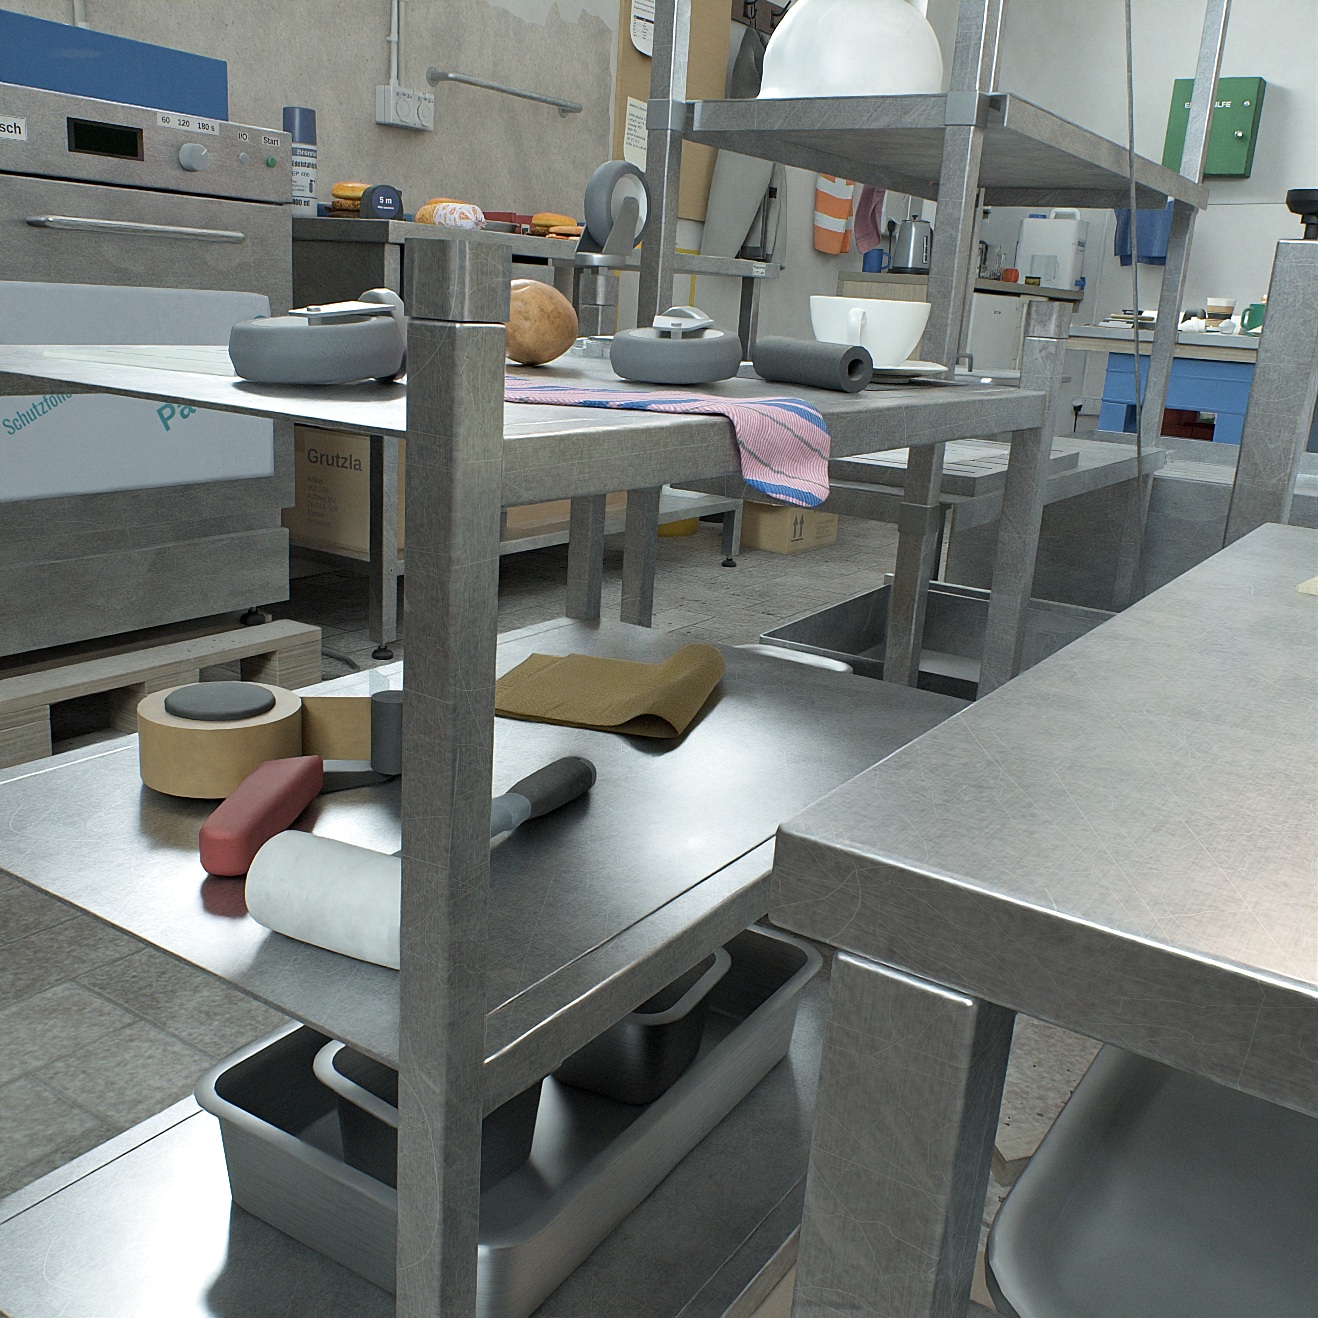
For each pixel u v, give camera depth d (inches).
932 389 41.89
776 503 58.49
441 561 21.15
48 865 31.53
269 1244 38.91
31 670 78.85
